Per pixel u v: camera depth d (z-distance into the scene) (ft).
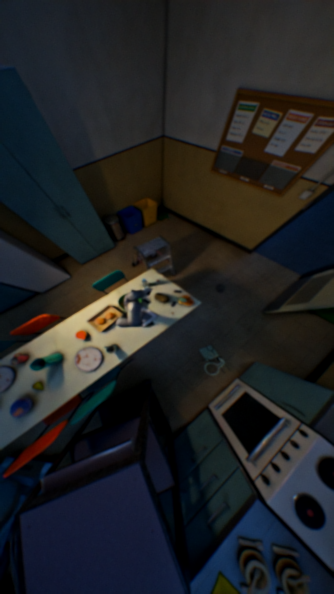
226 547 2.121
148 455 3.099
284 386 3.742
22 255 4.964
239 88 3.737
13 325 6.689
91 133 4.610
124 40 3.566
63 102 3.796
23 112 2.880
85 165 5.215
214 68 3.780
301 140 3.743
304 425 2.822
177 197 8.039
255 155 4.549
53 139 3.418
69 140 4.448
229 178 5.528
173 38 3.837
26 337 6.420
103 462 2.428
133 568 1.804
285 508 2.227
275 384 3.960
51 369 3.683
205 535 2.326
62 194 4.482
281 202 5.086
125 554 1.852
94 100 4.080
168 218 9.074
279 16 2.794
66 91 3.683
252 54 3.281
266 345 5.819
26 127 3.050
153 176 7.271
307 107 3.327
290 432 2.849
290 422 2.997
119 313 4.179
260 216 5.922
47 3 2.746
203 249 8.077
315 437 2.573
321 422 2.659
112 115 4.551
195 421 4.593
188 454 3.748
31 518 2.018
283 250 7.789
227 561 2.070
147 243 5.347
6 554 3.337
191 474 3.272
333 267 5.609
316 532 2.118
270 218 5.731
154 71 4.298
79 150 4.780
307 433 2.689
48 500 2.075
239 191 5.704
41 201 4.309
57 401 3.383
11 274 5.325
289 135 3.807
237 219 6.698
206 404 5.094
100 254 8.215
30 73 3.213
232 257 7.750
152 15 3.508
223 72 3.736
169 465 3.013
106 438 3.250
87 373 3.605
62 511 2.033
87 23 3.126
